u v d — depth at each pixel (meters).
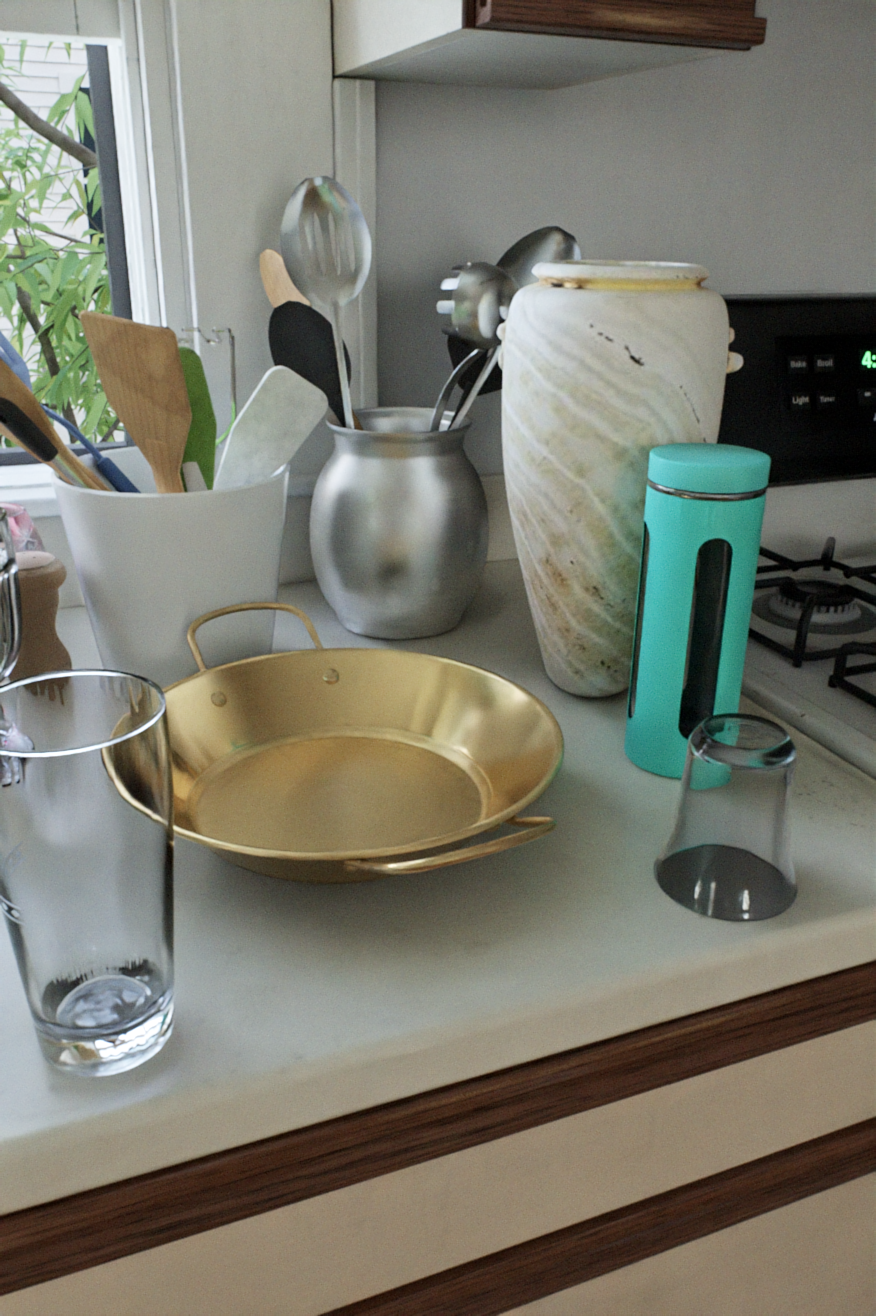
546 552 0.759
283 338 0.913
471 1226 0.581
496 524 1.146
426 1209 0.562
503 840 0.506
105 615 0.805
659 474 0.658
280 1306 0.548
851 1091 0.670
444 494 0.890
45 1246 0.485
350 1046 0.484
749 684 0.853
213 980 0.524
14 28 0.885
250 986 0.520
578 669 0.804
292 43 0.907
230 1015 0.501
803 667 0.934
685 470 0.642
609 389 0.686
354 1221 0.545
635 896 0.593
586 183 1.067
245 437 0.803
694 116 1.084
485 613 1.012
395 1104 0.523
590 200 1.075
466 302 0.818
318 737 0.764
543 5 0.668
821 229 1.187
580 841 0.645
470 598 0.954
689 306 0.681
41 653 0.800
